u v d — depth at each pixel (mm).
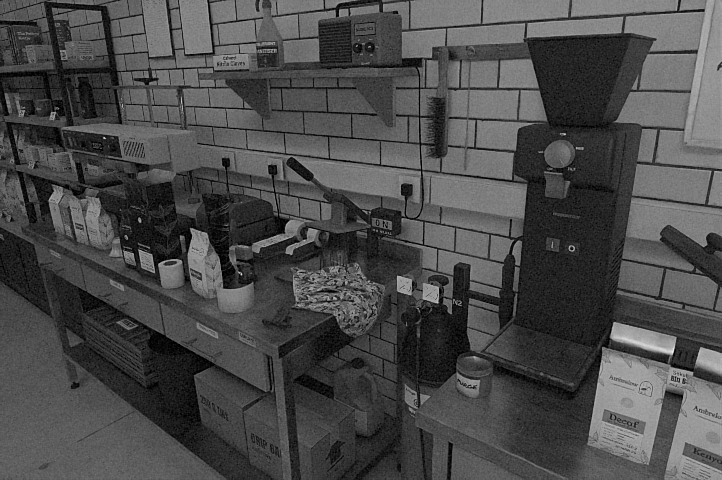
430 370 1411
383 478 1992
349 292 1535
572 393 1045
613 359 830
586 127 1019
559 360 1102
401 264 1762
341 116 1824
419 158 1662
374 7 1615
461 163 1531
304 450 1558
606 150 952
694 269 1238
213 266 1510
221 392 1815
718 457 752
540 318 1225
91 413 2408
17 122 3027
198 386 1918
